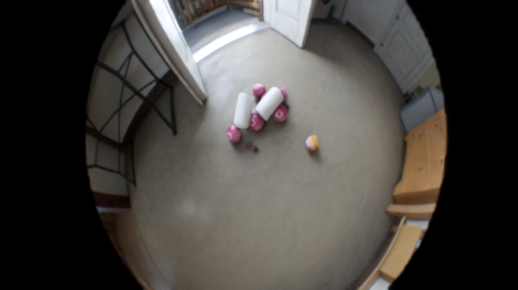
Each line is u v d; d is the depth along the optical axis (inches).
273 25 30.58
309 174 17.49
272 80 23.50
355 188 15.92
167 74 21.93
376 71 28.92
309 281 9.59
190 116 21.30
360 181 16.23
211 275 10.08
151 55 13.04
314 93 22.46
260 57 26.26
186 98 23.01
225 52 27.91
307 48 28.23
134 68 9.85
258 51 27.23
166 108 22.59
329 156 18.28
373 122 20.36
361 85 24.34
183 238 12.79
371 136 19.16
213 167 18.03
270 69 24.65
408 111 15.16
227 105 21.73
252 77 23.90
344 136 19.36
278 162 18.26
